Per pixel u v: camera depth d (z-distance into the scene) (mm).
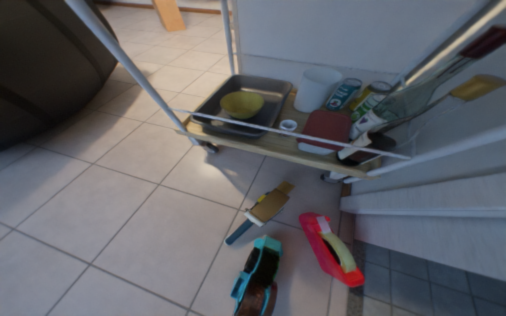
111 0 1891
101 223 479
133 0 1816
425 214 274
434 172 268
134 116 759
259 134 386
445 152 216
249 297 309
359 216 458
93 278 403
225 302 374
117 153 632
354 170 368
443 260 235
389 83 443
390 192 326
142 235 459
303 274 404
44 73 491
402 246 302
